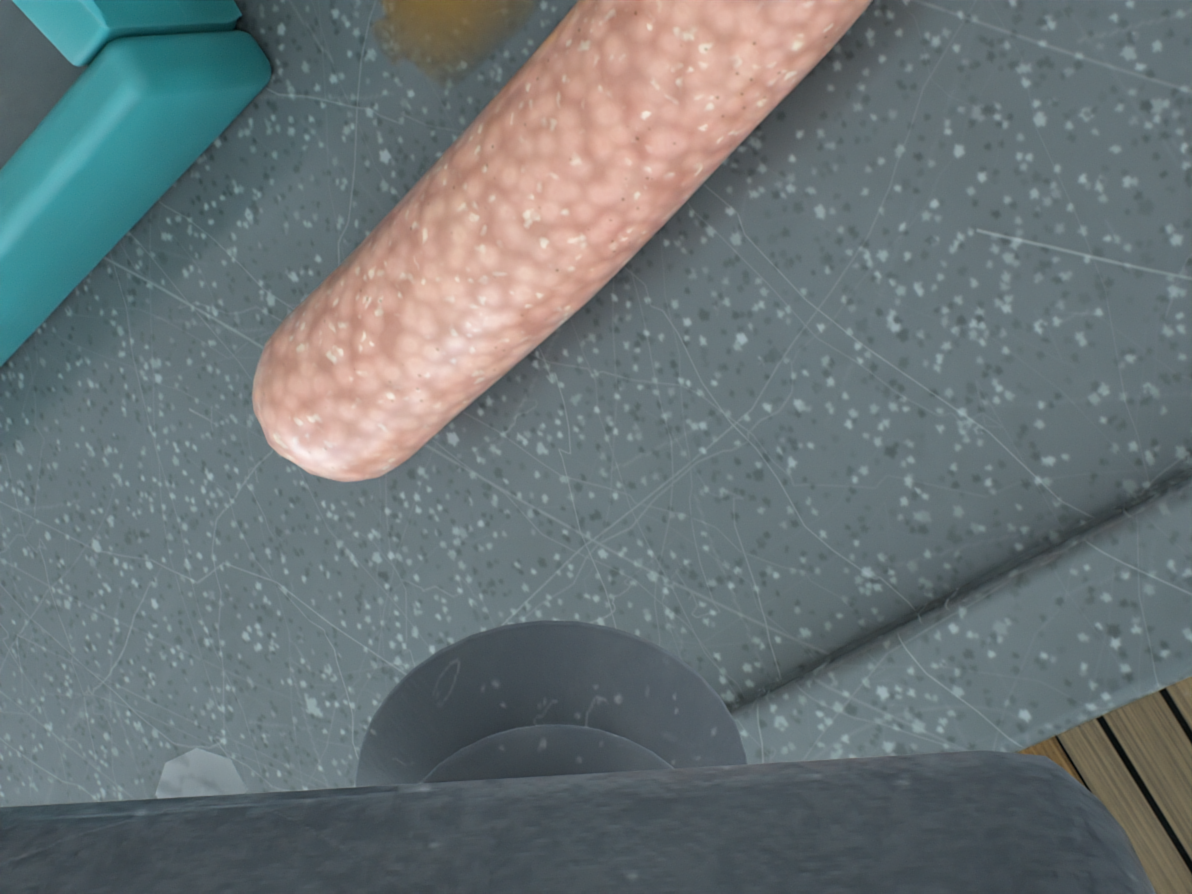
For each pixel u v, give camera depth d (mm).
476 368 241
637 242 228
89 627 324
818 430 237
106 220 281
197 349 293
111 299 300
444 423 253
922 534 233
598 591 262
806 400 237
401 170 262
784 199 231
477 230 226
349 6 260
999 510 226
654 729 104
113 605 319
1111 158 208
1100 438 217
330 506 286
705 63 206
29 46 285
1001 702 223
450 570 276
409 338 238
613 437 254
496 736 99
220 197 282
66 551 322
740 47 205
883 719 232
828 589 242
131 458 307
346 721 295
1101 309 213
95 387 308
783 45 205
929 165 220
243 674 306
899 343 228
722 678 254
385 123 262
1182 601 208
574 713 102
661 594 256
